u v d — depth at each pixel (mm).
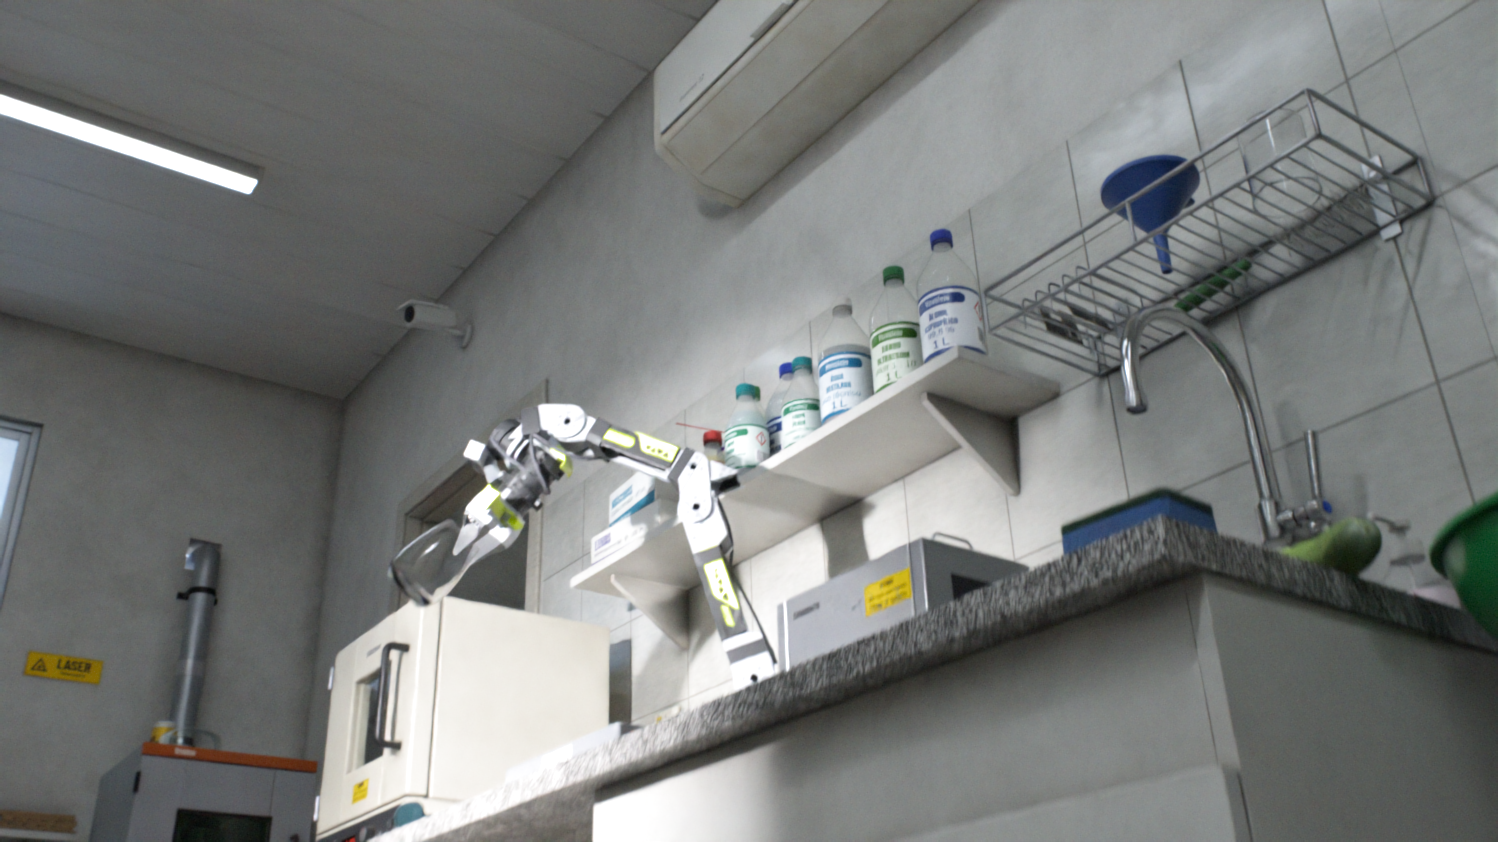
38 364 4127
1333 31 1611
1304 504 1411
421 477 3855
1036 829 962
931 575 1419
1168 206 1580
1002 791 1021
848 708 1193
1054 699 1001
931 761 1091
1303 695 933
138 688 3928
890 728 1141
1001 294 1985
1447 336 1399
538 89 3274
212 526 4241
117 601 3989
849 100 2432
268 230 3771
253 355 4389
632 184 3161
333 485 4533
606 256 3183
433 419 3890
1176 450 1651
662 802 1401
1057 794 977
